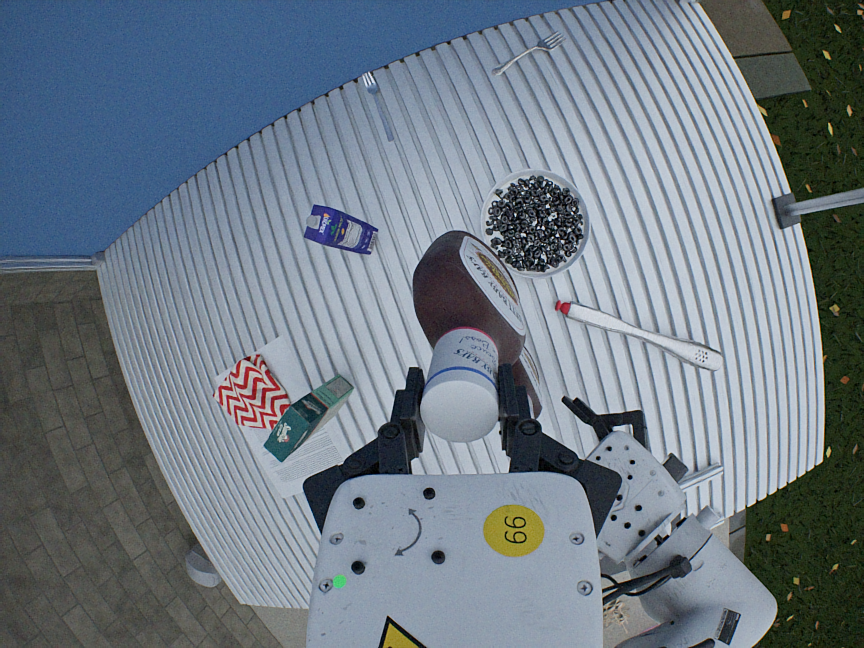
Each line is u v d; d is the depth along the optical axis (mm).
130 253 700
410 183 582
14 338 1043
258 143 613
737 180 487
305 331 648
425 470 642
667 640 170
